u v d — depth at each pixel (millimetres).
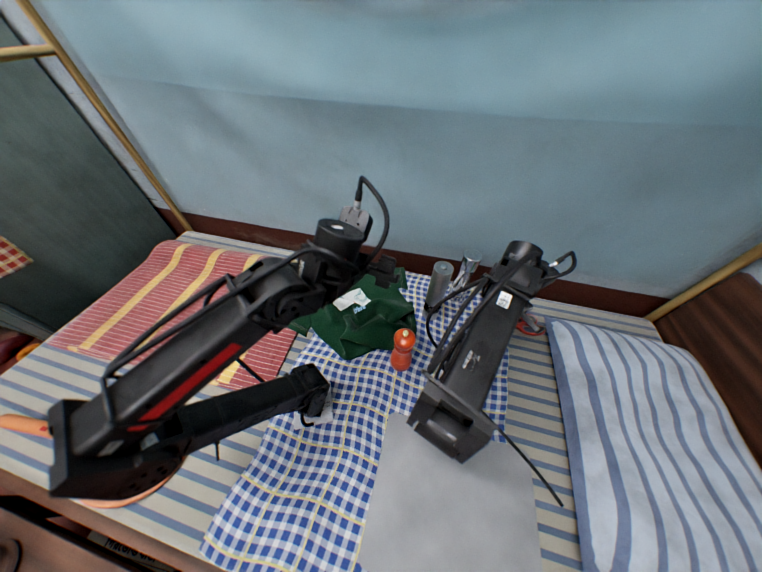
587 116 502
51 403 587
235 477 498
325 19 494
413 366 655
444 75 512
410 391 613
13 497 633
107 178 904
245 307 253
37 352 672
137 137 835
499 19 436
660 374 549
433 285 633
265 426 559
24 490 537
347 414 577
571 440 506
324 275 322
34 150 729
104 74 698
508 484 493
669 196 569
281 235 1024
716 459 449
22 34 672
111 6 571
